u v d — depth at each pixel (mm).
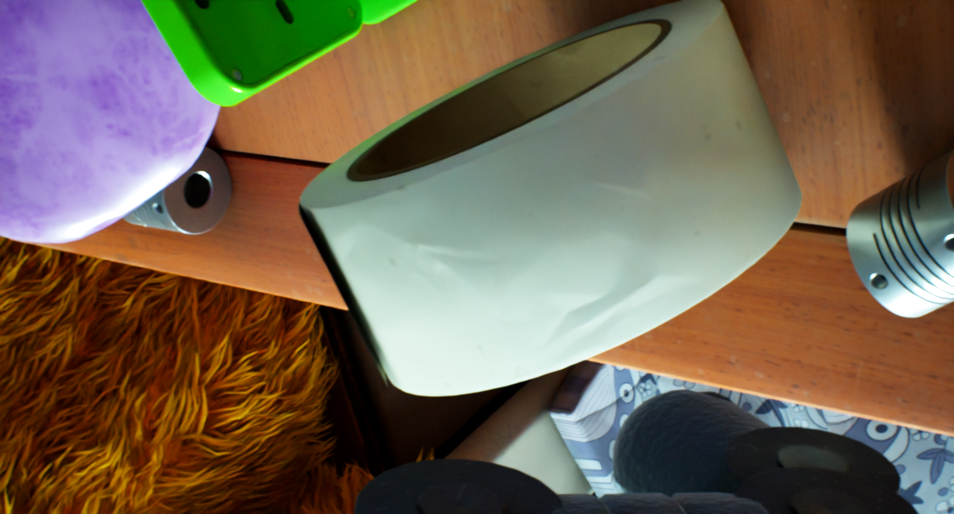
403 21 437
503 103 390
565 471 1154
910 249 331
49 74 396
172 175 418
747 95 328
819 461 208
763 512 165
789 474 175
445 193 305
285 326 865
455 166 303
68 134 404
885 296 341
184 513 846
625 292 308
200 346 835
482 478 168
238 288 852
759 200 323
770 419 1072
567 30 401
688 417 222
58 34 391
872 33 346
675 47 315
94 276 804
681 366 435
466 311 315
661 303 310
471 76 431
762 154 327
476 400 1110
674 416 223
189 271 571
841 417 992
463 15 422
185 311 825
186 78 404
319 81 473
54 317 782
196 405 816
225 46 382
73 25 391
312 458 937
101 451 795
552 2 400
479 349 318
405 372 338
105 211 420
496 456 1090
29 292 769
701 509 164
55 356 776
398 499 163
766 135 332
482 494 164
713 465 213
